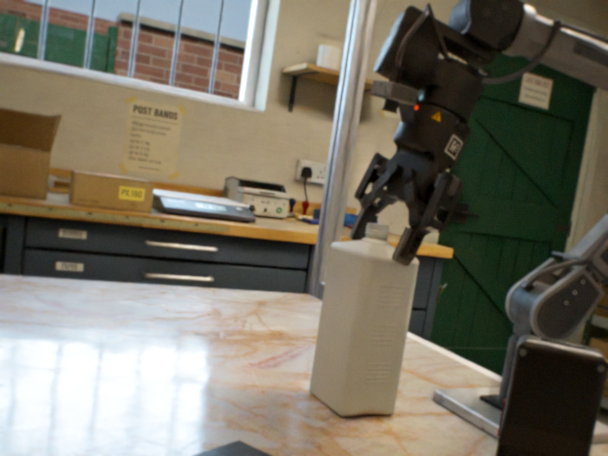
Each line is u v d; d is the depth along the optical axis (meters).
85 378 0.696
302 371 0.850
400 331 0.711
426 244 2.342
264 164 2.727
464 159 3.210
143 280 1.860
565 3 3.338
